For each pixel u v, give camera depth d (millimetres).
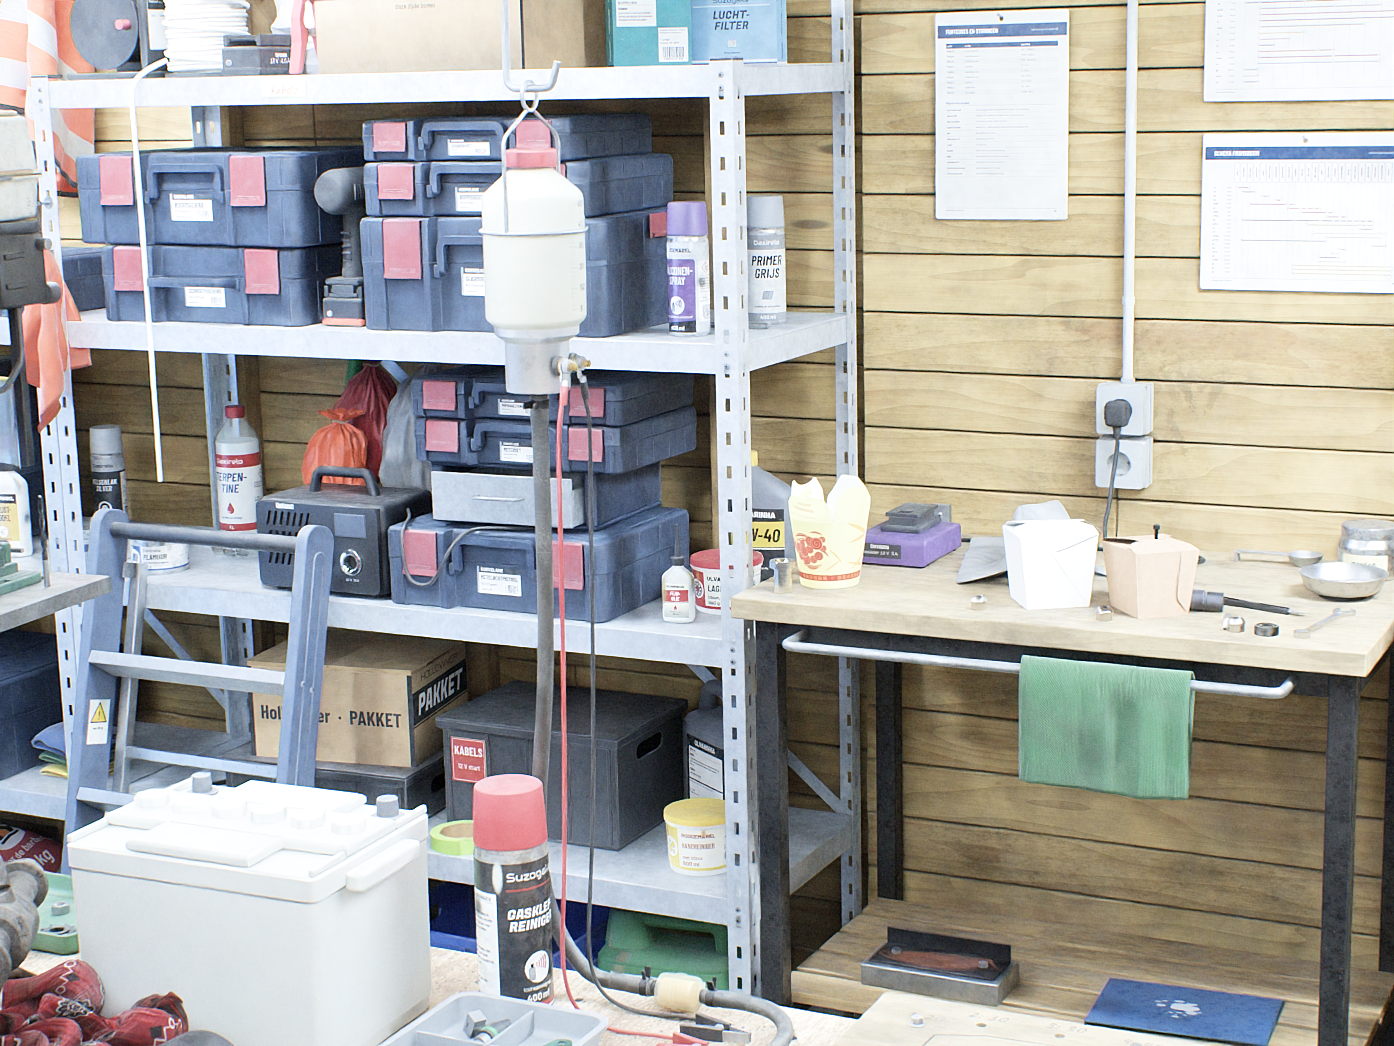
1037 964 3551
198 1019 1837
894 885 3842
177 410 4461
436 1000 1959
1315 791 3549
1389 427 3396
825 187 3772
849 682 3845
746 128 3814
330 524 3743
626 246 3484
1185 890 3673
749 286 3565
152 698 4627
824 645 3209
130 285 3817
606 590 3537
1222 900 3648
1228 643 2988
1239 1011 3336
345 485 3896
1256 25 3365
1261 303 3446
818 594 3307
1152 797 3014
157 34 3760
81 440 4582
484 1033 1845
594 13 3605
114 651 3883
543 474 1827
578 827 3754
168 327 3784
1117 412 3488
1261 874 3612
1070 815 3737
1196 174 3453
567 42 3535
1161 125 3463
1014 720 3755
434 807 3932
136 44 3756
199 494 4474
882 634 3251
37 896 1765
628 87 3328
